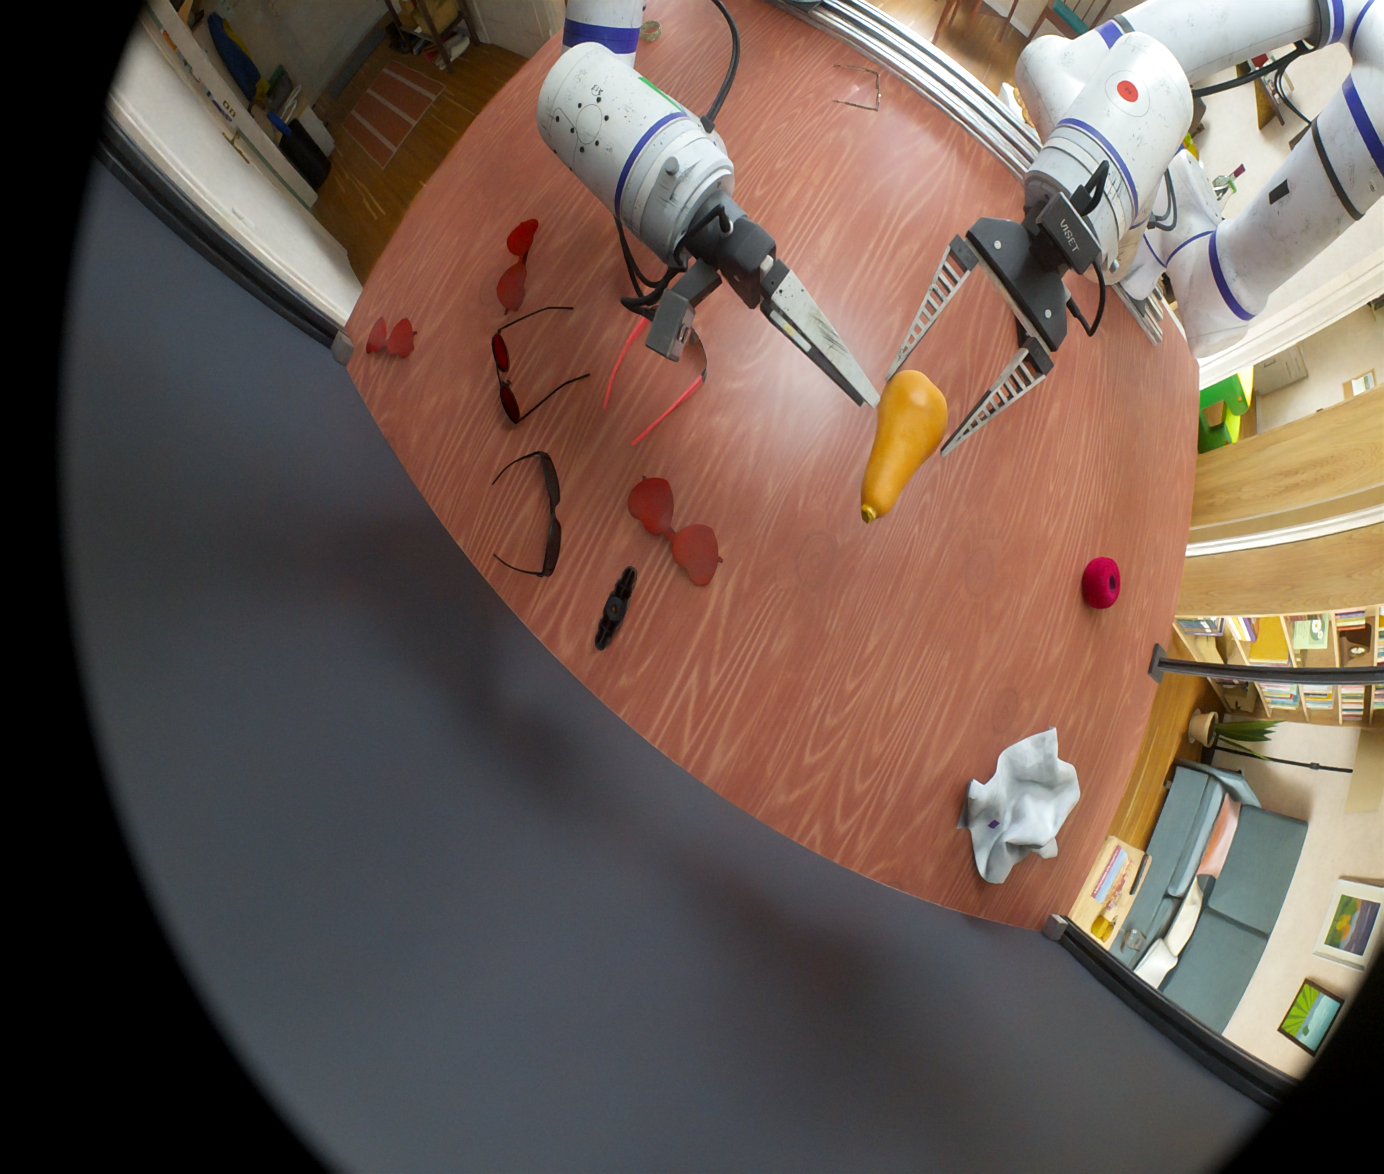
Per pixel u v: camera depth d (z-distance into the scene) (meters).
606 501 0.547
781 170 0.670
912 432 0.329
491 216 0.597
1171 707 1.525
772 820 0.497
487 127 0.629
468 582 0.452
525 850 0.206
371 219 1.454
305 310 0.392
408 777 0.167
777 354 0.610
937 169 0.718
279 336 0.310
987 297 0.678
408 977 0.067
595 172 0.297
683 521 0.555
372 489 0.375
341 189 1.457
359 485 0.349
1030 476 0.630
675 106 0.301
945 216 0.698
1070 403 0.668
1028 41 2.089
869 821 0.509
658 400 0.578
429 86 1.636
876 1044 0.188
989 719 0.554
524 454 0.542
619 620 0.499
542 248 0.597
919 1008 0.243
